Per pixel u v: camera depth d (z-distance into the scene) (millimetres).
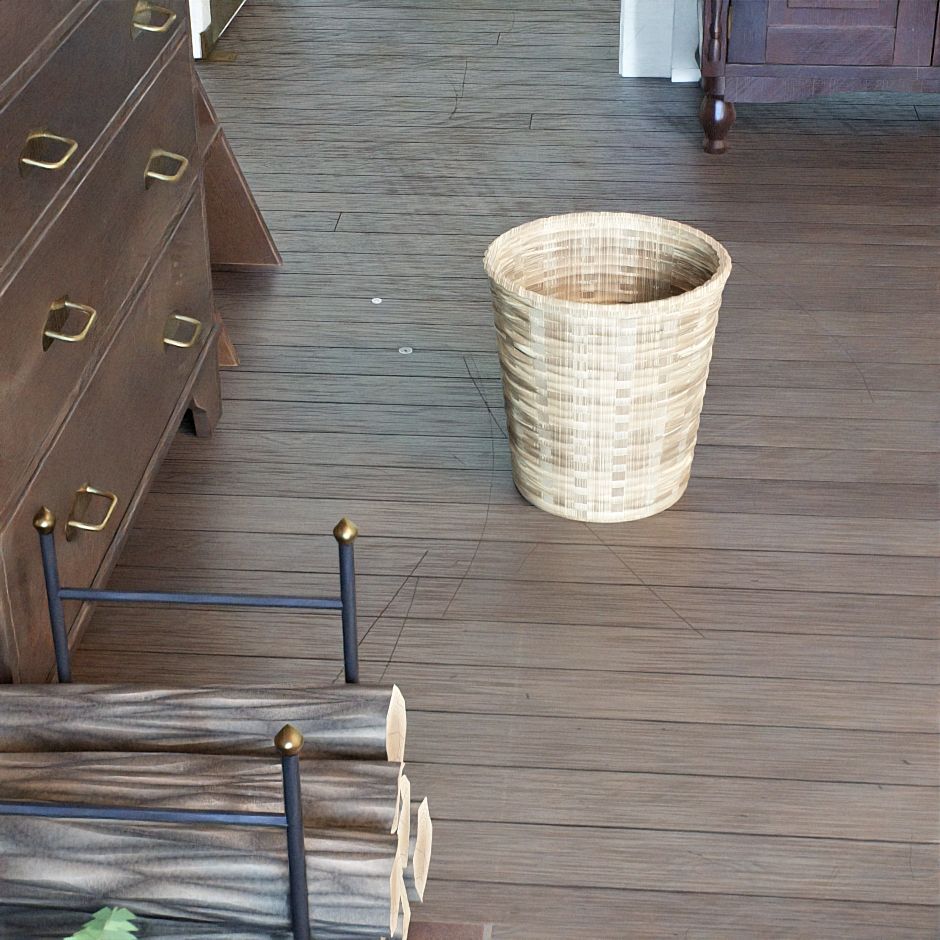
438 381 2595
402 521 2276
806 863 1747
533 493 2293
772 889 1718
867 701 1960
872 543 2226
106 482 1962
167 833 1391
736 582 2155
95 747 1571
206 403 2420
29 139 1671
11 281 1640
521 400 2234
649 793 1835
